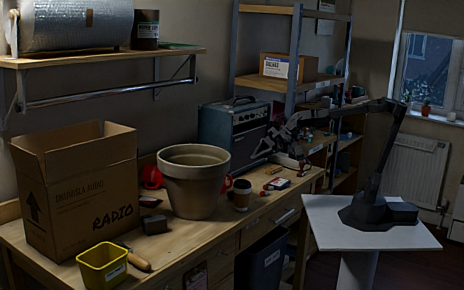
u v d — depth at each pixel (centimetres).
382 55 347.9
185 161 152.0
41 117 132.9
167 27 175.7
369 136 371.3
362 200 150.5
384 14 338.3
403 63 359.9
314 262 288.5
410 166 349.8
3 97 118.3
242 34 225.0
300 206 196.8
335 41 337.7
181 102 195.4
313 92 322.0
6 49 115.9
